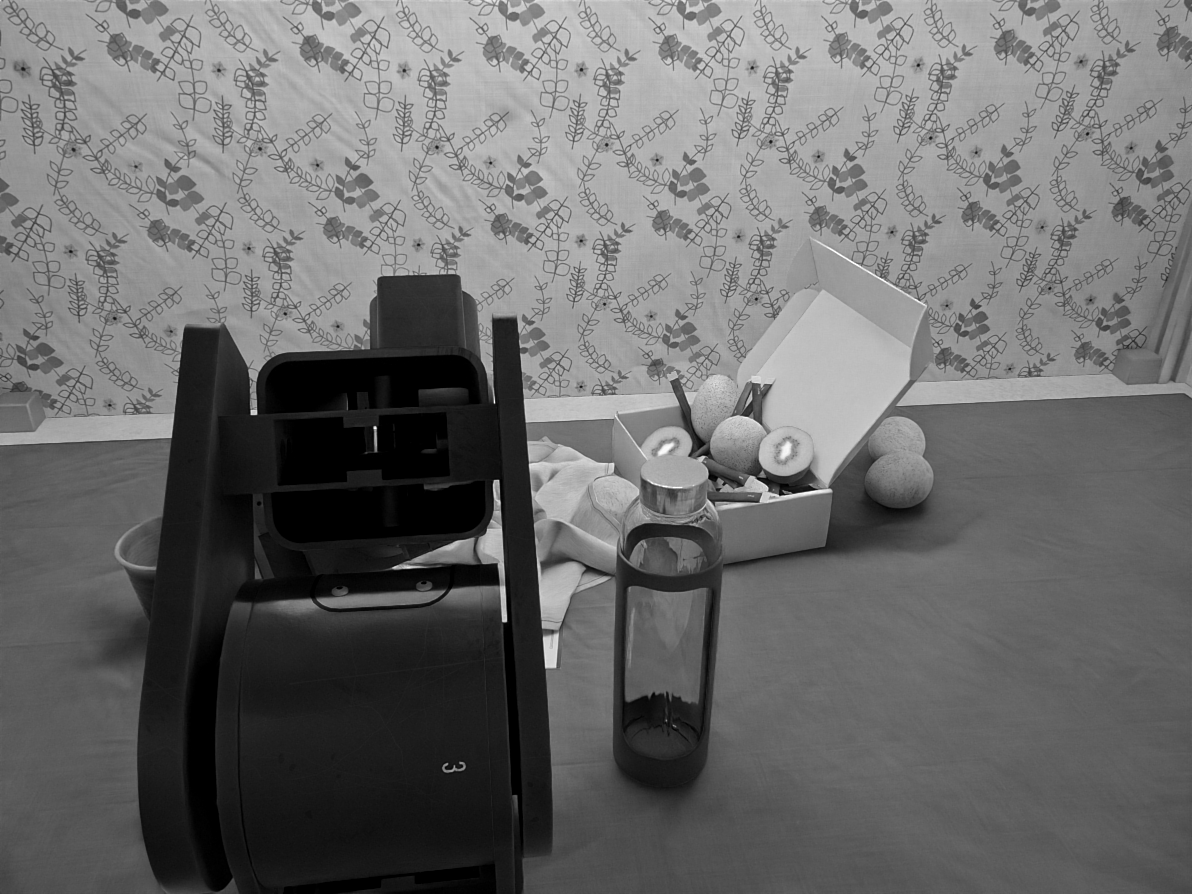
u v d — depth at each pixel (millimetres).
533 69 1098
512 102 1112
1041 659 852
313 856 201
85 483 1089
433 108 1106
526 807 203
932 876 664
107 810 706
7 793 720
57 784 726
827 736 771
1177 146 1224
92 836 687
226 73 1067
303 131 1102
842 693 812
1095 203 1246
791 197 1198
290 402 299
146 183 1110
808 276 1104
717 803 713
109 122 1077
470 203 1159
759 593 927
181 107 1078
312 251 1165
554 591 914
